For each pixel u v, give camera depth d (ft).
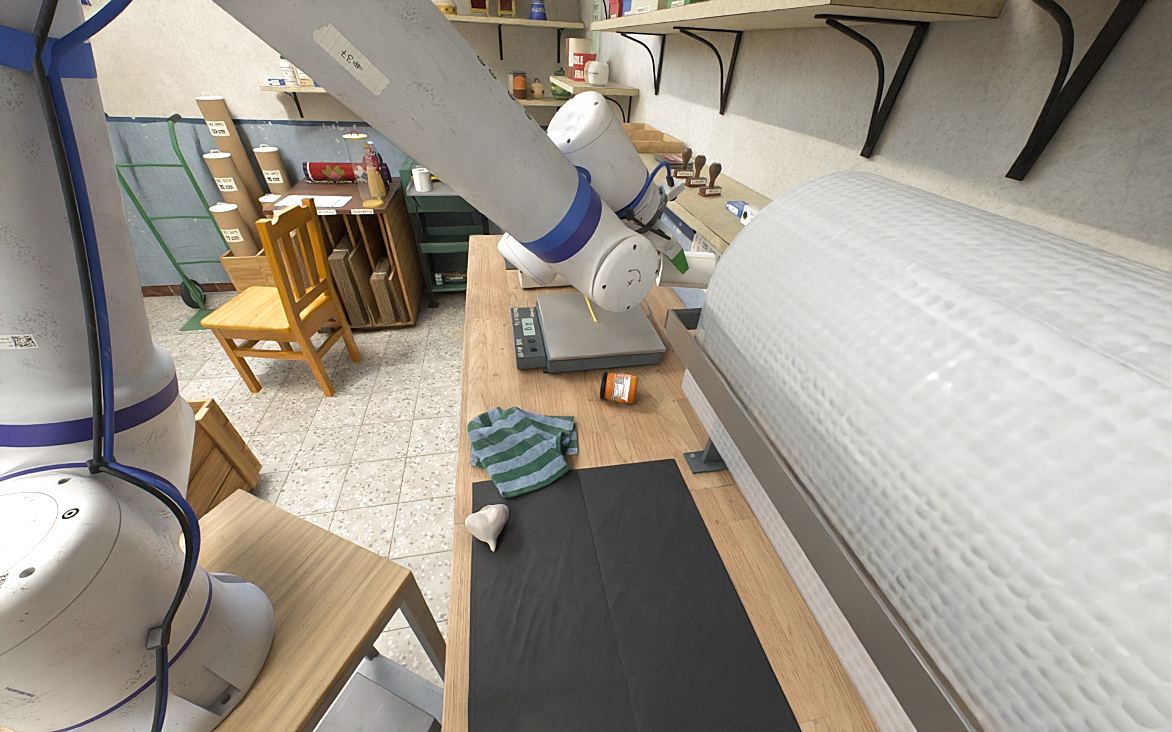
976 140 1.609
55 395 1.207
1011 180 1.511
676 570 2.076
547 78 8.328
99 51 6.934
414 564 4.962
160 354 1.493
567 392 3.116
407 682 3.653
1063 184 1.374
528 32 7.816
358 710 3.232
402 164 8.814
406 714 3.226
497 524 2.085
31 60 0.895
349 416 6.844
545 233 1.343
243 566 1.904
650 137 4.309
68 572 1.019
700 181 2.964
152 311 9.095
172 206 8.524
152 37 6.945
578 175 1.340
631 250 1.520
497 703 1.604
